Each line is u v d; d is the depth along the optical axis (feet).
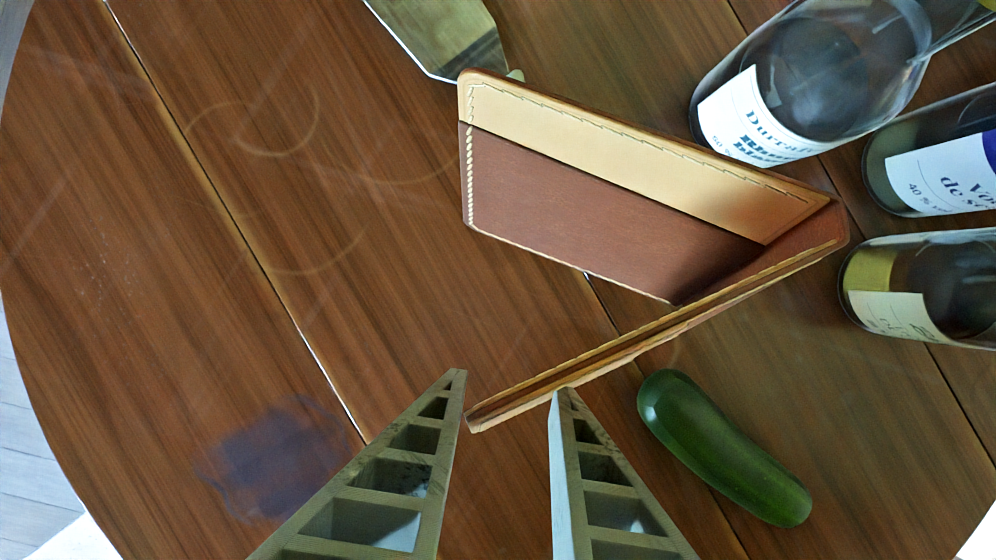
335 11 1.620
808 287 1.661
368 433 1.618
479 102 0.513
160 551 1.598
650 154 0.488
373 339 1.620
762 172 0.460
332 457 1.613
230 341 1.607
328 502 0.351
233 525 1.605
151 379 1.599
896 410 1.668
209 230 1.606
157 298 1.601
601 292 1.641
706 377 1.650
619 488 0.403
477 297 1.630
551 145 0.535
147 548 1.597
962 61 1.678
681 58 1.651
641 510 0.395
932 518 1.670
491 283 1.631
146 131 1.602
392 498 0.362
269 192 1.612
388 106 1.624
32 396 1.589
